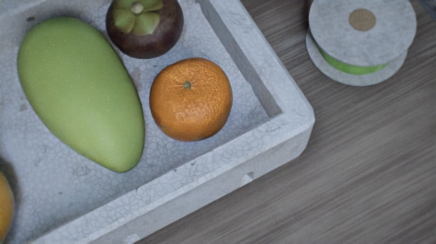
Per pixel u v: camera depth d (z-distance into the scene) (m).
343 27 0.513
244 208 0.486
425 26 0.548
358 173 0.494
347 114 0.516
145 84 0.515
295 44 0.545
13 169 0.488
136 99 0.467
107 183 0.480
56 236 0.425
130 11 0.491
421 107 0.516
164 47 0.504
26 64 0.456
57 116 0.444
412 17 0.514
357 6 0.521
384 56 0.500
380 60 0.499
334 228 0.476
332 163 0.498
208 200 0.481
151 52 0.503
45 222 0.469
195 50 0.526
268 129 0.452
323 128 0.511
